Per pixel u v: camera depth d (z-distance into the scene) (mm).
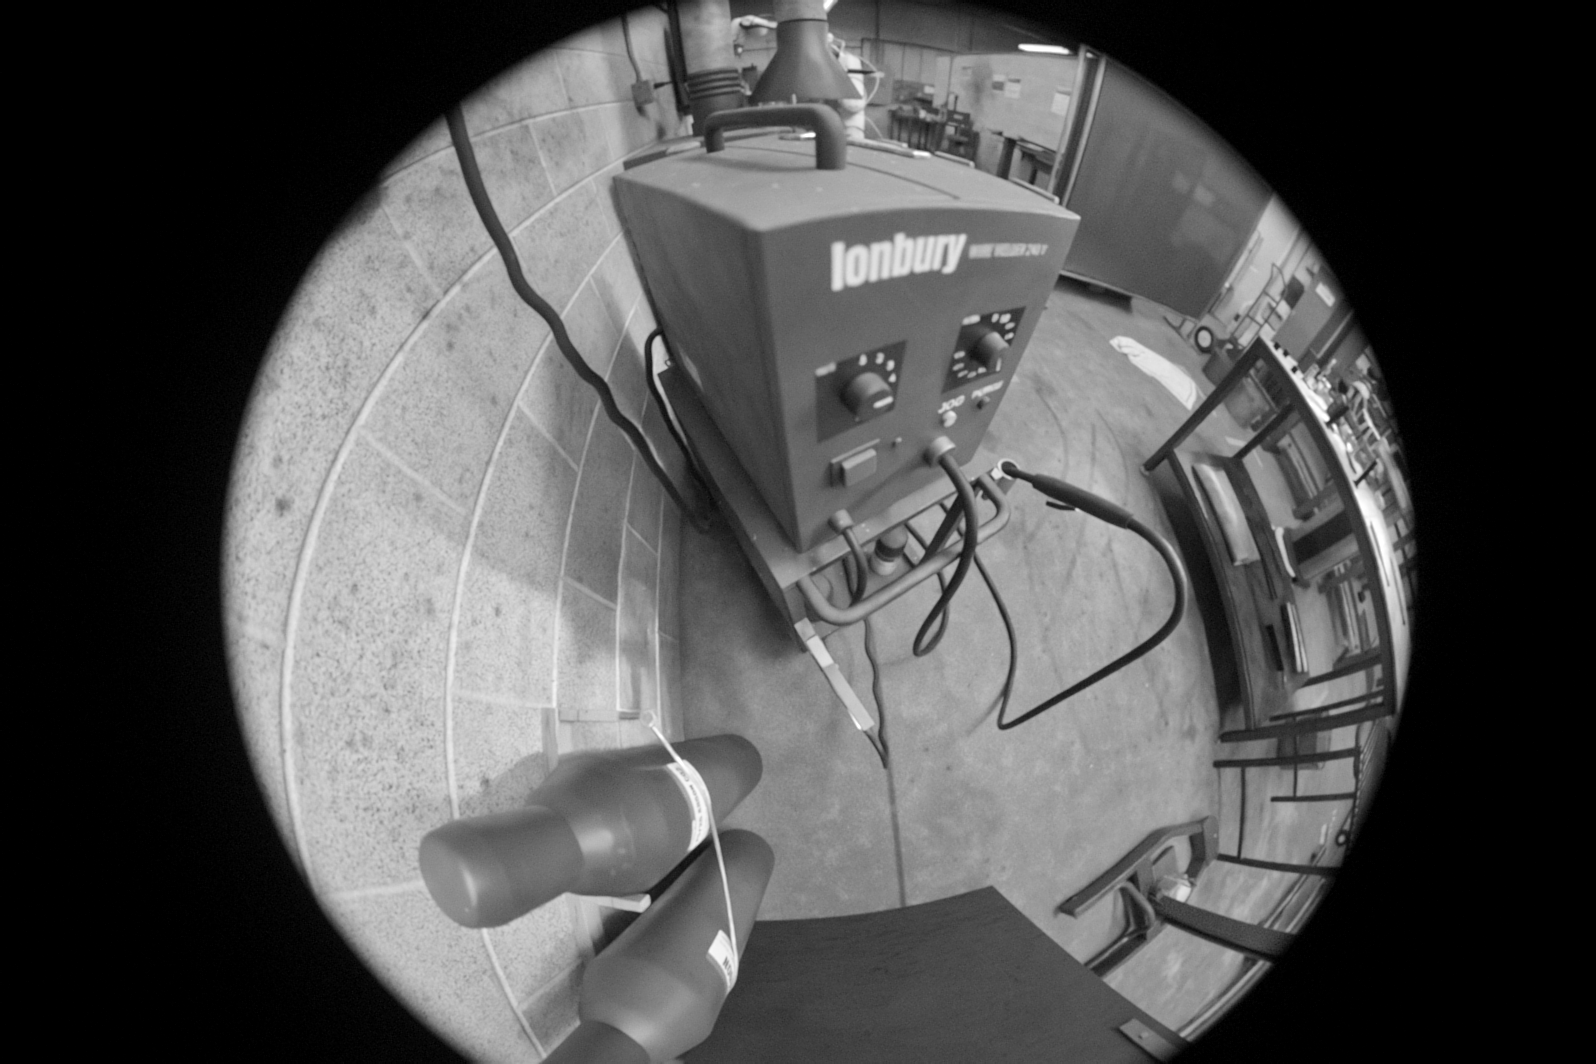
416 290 172
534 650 443
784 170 169
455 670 289
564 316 498
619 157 506
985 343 266
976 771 925
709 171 185
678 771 449
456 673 289
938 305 213
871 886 822
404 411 212
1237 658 810
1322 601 998
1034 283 225
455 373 278
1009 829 858
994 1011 307
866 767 943
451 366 268
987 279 206
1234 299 1801
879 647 1054
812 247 140
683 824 375
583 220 468
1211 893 613
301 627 99
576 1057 94
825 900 810
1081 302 1764
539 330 434
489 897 124
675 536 1137
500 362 358
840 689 591
